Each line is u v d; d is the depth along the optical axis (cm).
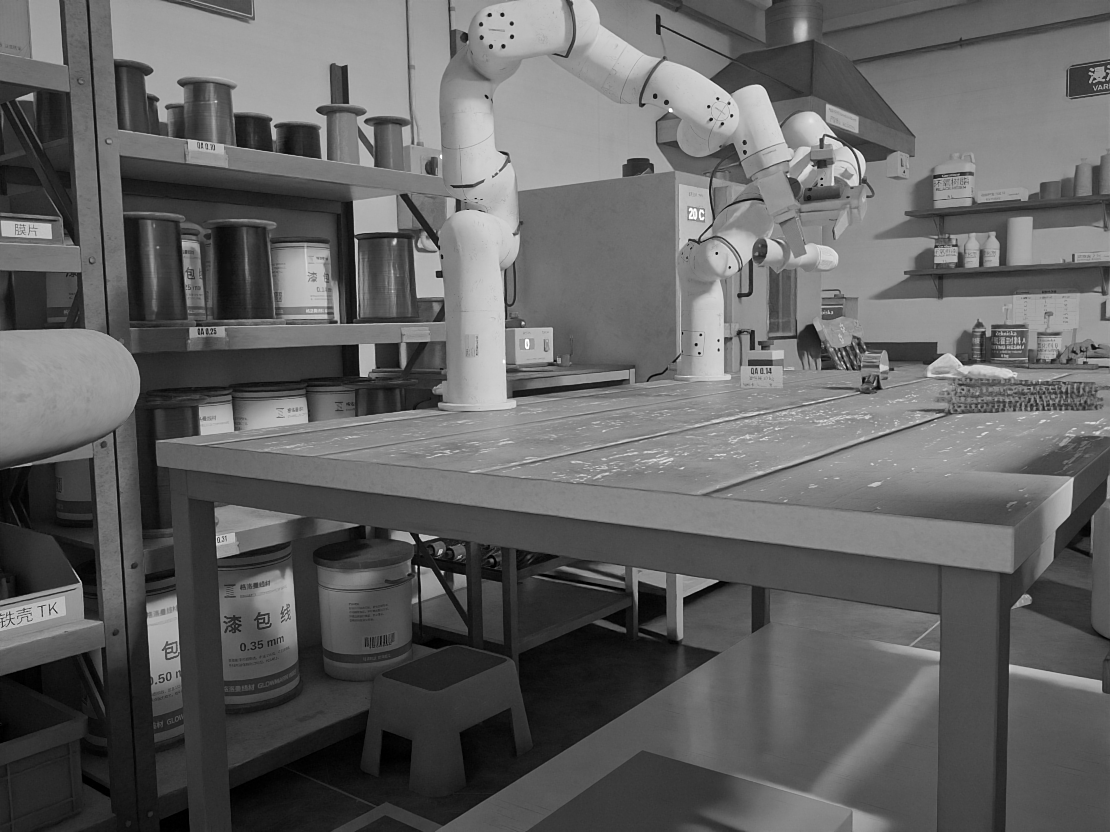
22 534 197.9
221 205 255.8
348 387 249.1
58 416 56.2
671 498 77.2
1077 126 463.3
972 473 83.4
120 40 232.7
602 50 149.7
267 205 263.6
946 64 497.3
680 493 76.9
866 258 531.1
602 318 319.5
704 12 446.3
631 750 185.2
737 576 75.5
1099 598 312.3
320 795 218.1
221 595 233.1
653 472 87.5
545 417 139.8
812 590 71.9
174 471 120.1
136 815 190.1
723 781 142.0
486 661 238.5
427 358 286.1
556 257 329.1
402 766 231.6
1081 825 154.9
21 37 175.6
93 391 59.8
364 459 99.8
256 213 264.2
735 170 475.7
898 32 510.6
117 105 194.0
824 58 413.1
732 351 317.0
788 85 381.9
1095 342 466.3
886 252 524.2
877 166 523.3
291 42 270.8
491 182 152.4
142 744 190.4
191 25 247.0
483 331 152.0
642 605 358.2
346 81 282.7
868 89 444.5
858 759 179.6
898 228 519.2
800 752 182.9
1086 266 446.2
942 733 67.2
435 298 283.3
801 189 153.8
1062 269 470.7
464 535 92.2
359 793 218.6
